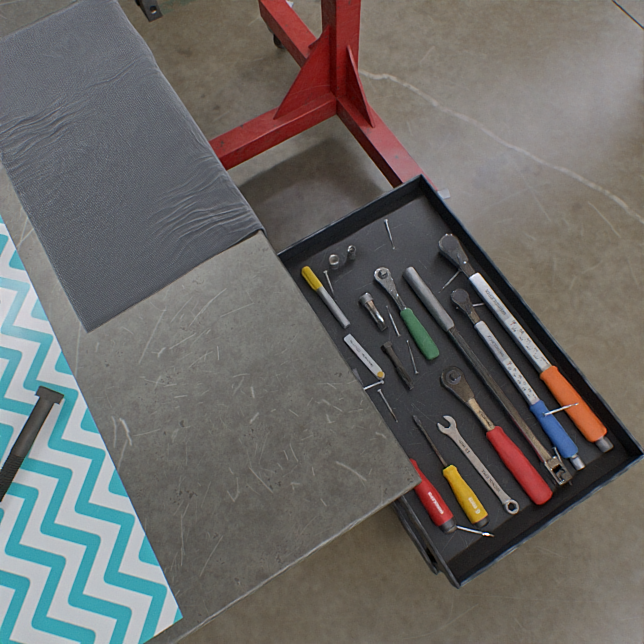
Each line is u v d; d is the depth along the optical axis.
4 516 0.387
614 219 1.401
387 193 1.035
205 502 0.388
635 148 1.474
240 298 0.442
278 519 0.383
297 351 0.425
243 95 1.572
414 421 0.924
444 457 0.902
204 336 0.432
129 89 0.518
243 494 0.389
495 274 0.987
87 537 0.381
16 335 0.435
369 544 1.149
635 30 1.618
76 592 0.369
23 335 0.435
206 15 1.684
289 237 1.408
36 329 0.436
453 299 0.972
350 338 0.971
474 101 1.543
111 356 0.428
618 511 1.159
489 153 1.481
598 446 0.893
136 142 0.497
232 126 1.535
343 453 0.397
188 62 1.621
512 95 1.547
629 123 1.503
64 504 0.389
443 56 1.603
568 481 0.859
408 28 1.644
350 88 1.314
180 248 0.458
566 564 1.126
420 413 0.928
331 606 1.111
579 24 1.631
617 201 1.419
